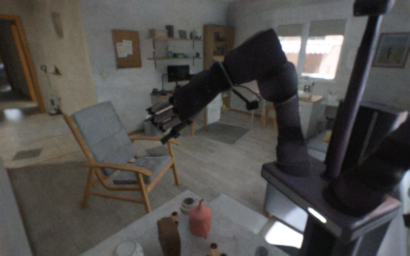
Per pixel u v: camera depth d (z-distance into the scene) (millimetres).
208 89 402
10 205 1298
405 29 3005
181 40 4179
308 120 3591
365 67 733
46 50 4655
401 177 614
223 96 5175
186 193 889
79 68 3468
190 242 664
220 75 383
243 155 3208
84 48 3094
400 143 589
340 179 741
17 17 4398
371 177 642
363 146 861
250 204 2190
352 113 795
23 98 6563
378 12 638
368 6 639
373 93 3438
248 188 2444
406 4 2937
